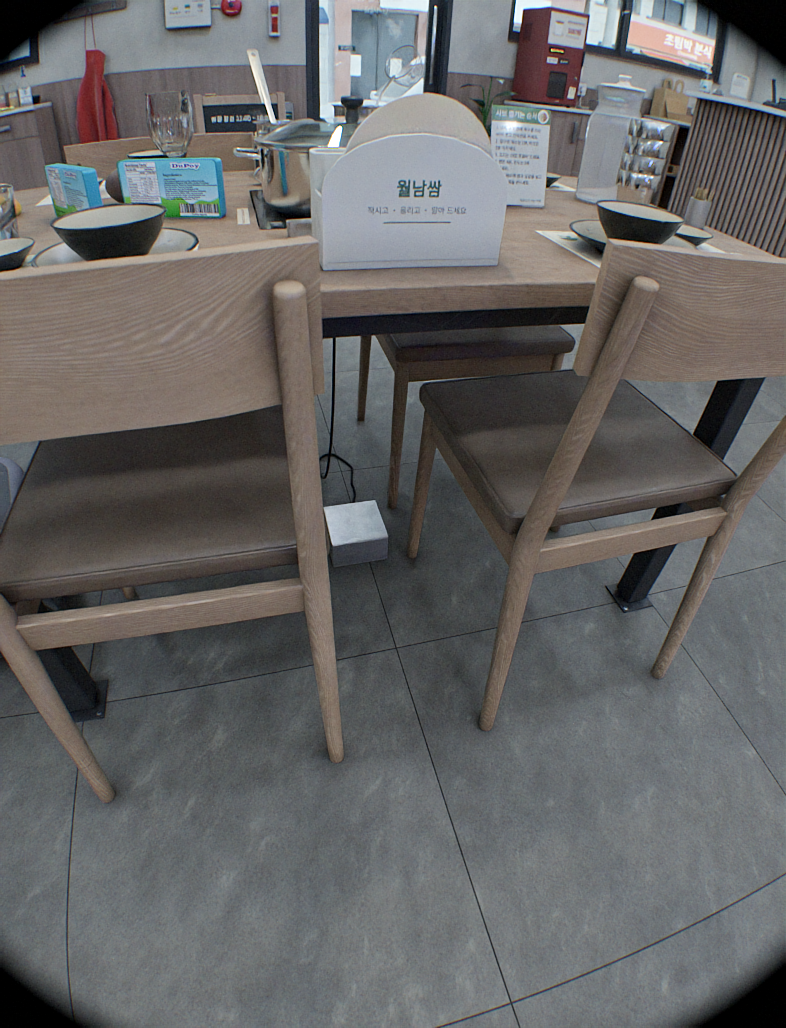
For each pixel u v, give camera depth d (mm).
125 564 590
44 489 672
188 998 599
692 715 949
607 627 1101
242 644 1031
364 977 637
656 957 652
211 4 2708
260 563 625
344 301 492
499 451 783
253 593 620
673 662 1038
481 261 558
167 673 973
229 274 348
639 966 644
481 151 481
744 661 1042
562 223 765
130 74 2857
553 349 1134
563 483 583
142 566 590
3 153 2623
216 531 630
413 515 1132
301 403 423
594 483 736
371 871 742
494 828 795
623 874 743
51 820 756
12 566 574
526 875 743
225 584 1143
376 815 805
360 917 695
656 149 734
